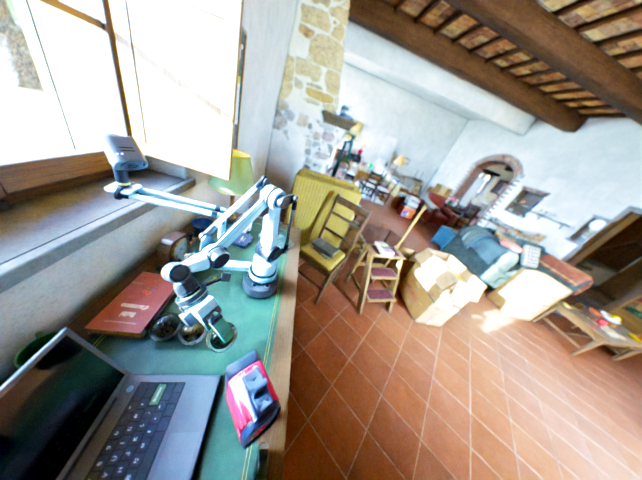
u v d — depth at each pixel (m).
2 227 0.423
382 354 1.534
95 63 0.635
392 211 5.540
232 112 0.667
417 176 9.286
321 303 1.786
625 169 3.815
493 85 4.103
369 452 1.012
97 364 0.380
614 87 2.863
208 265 0.470
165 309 0.619
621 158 3.897
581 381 1.989
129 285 0.619
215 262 0.479
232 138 0.717
